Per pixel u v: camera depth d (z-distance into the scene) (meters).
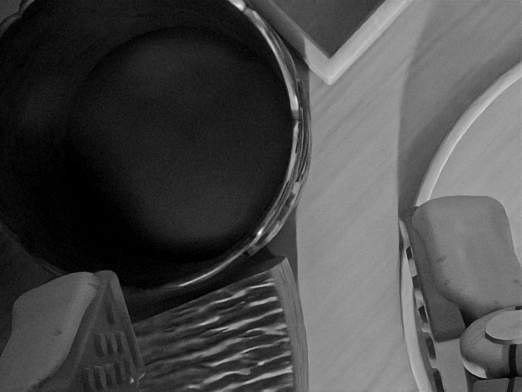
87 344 0.155
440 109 0.459
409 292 0.445
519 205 0.459
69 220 0.410
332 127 0.456
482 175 0.459
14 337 0.159
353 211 0.455
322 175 0.455
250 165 0.450
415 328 0.445
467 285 0.147
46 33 0.369
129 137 0.448
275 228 0.368
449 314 0.144
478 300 0.144
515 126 0.460
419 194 0.448
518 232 0.458
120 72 0.450
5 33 0.340
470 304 0.144
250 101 0.452
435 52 0.460
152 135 0.449
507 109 0.461
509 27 0.463
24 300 0.166
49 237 0.363
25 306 0.165
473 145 0.459
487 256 0.155
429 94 0.459
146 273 0.376
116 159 0.447
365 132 0.457
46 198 0.397
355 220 0.455
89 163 0.447
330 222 0.454
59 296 0.164
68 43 0.398
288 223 0.453
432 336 0.141
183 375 0.349
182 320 0.350
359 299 0.453
